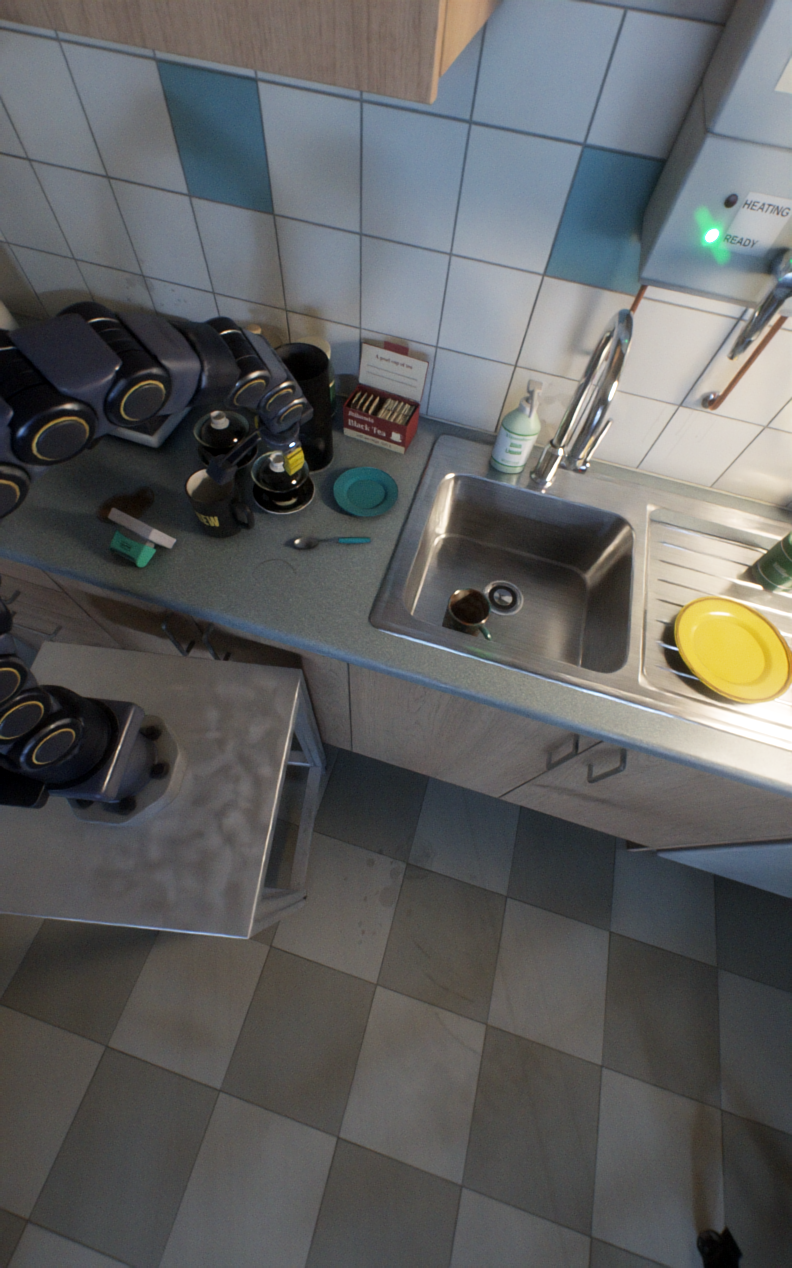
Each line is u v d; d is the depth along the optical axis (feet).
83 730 1.714
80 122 2.476
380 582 2.689
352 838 4.738
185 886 2.207
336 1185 3.600
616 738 2.365
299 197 2.477
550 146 2.049
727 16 1.669
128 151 2.525
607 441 3.137
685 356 2.580
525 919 4.500
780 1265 3.548
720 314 2.383
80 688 2.617
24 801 1.765
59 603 3.358
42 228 3.025
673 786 2.882
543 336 2.703
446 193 2.287
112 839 2.279
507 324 2.706
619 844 4.866
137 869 2.227
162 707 2.596
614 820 3.982
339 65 1.284
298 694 2.756
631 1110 3.906
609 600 3.017
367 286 2.751
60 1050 3.862
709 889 4.722
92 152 2.578
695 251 1.759
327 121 2.191
